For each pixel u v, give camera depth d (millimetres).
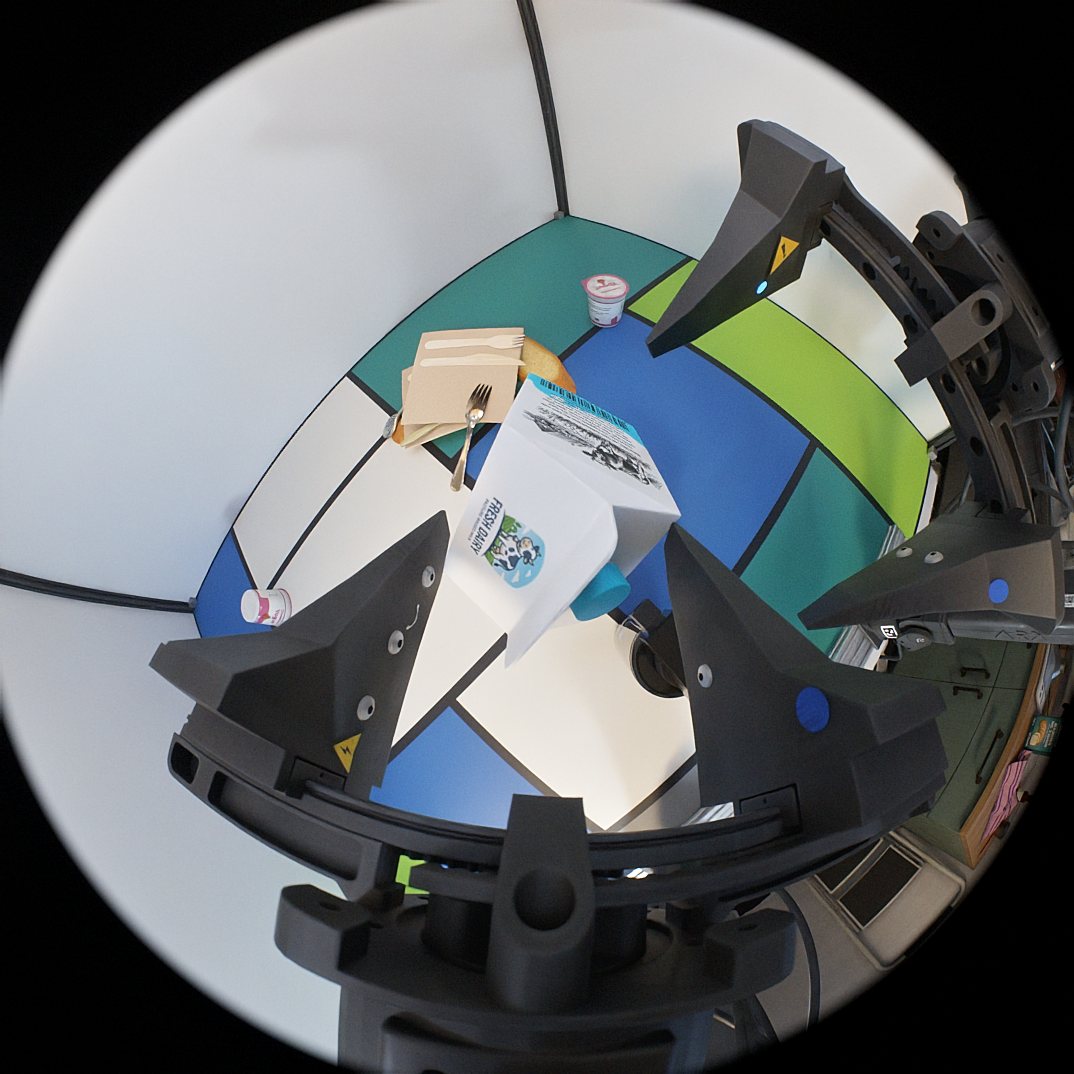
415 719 386
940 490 996
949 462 909
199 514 440
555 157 399
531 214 524
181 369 269
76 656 160
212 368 316
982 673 351
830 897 425
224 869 175
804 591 337
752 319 428
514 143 339
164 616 421
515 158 374
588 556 73
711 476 389
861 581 63
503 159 365
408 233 403
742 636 58
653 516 87
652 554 382
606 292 397
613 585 89
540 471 81
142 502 312
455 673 391
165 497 354
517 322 493
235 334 314
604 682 361
